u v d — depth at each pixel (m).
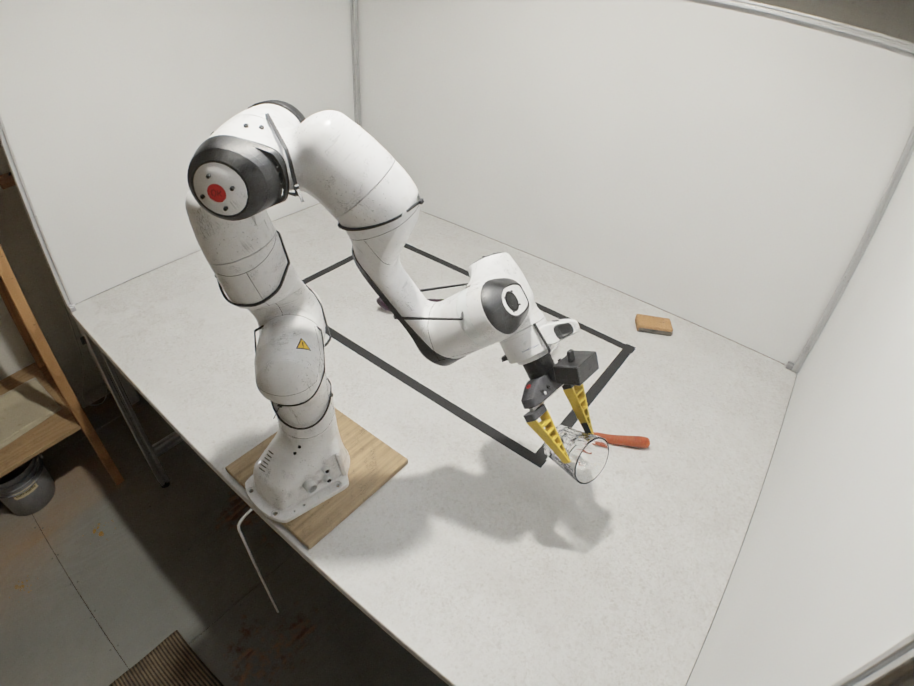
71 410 1.728
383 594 0.871
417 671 1.571
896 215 0.936
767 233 1.325
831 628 0.396
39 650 1.457
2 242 1.737
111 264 1.520
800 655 0.426
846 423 0.686
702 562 0.949
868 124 1.040
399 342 1.425
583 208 1.653
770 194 1.271
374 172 0.600
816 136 1.130
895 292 0.720
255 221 0.676
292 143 0.579
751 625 0.629
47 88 1.145
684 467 1.137
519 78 1.558
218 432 1.128
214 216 0.643
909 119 0.976
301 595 1.740
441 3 1.580
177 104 1.463
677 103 1.307
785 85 1.118
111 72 1.260
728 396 1.337
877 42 0.942
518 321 0.753
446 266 1.768
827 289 1.287
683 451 1.175
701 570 0.936
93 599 1.628
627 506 1.047
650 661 0.799
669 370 1.407
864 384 0.683
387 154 0.623
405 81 1.835
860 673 0.276
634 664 0.795
